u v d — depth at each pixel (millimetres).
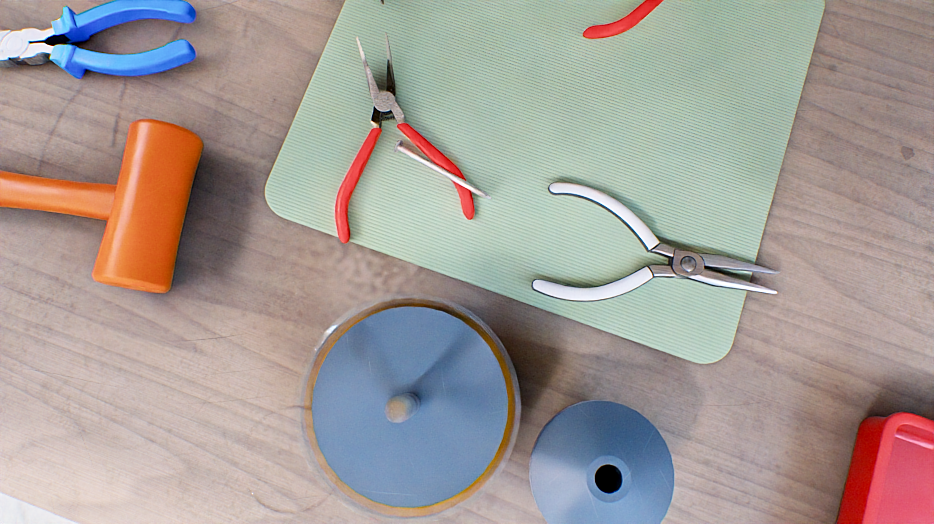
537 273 412
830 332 409
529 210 420
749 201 421
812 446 396
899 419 365
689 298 409
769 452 395
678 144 429
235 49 446
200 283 414
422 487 331
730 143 429
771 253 419
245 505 388
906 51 447
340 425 337
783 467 393
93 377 403
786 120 432
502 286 410
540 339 408
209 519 387
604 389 402
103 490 390
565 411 348
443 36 443
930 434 371
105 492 389
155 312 410
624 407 348
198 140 407
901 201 426
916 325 410
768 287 415
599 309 407
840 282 415
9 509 595
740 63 440
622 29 437
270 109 437
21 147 432
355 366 343
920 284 415
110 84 441
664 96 435
